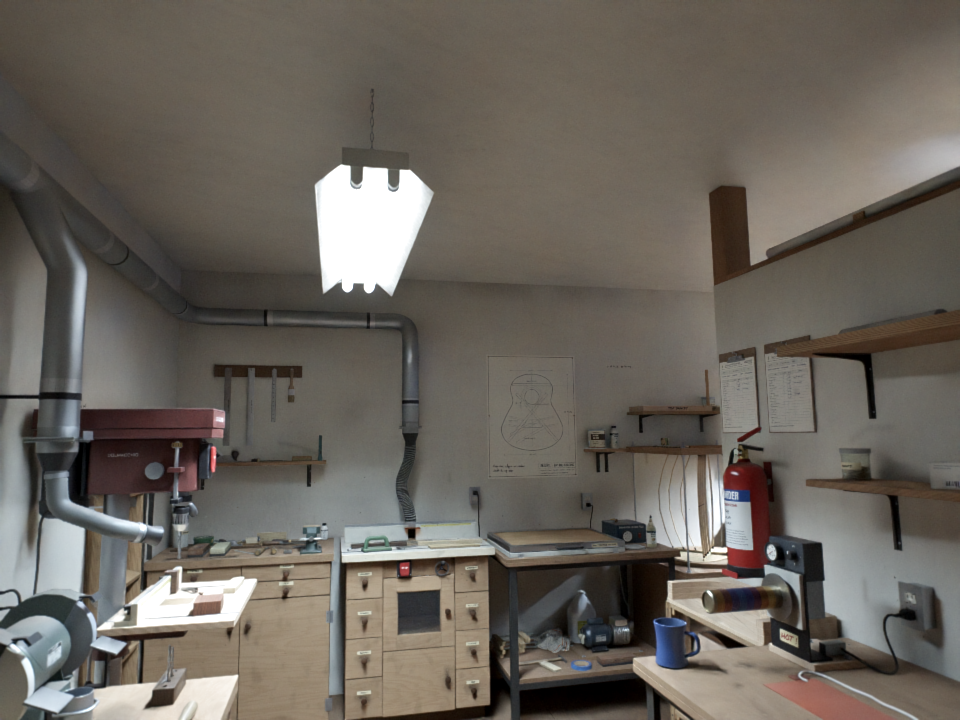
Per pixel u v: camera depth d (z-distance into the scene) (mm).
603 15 1535
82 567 2362
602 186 2597
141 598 1818
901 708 1423
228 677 1709
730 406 2499
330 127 2074
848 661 1665
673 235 3254
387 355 4014
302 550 3285
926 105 1980
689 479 4370
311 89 1846
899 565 1755
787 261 2206
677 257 3663
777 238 3326
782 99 1934
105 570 1959
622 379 4345
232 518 3710
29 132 1913
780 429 2217
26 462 1921
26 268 1905
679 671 1659
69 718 1379
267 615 3191
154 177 2454
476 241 3315
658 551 3508
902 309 1756
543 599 4056
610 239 3308
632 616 4171
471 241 3313
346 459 3888
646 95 1901
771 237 3307
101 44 1624
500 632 3973
